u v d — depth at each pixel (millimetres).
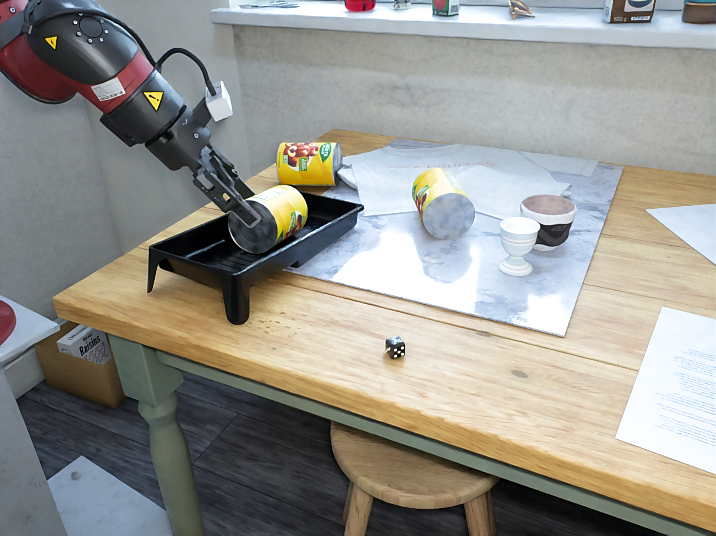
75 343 1720
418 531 1357
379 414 647
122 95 737
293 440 1598
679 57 1089
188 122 785
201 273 769
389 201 1049
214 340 732
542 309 763
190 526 1054
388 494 898
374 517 1390
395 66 1325
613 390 639
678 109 1126
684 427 592
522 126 1263
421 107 1341
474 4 1362
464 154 1236
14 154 1633
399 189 1067
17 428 1053
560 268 846
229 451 1572
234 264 836
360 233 955
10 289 1700
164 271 877
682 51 1083
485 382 655
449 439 618
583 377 657
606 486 558
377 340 723
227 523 1389
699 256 871
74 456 1575
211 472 1517
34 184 1701
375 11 1334
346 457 952
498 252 890
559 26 1115
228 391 1768
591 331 727
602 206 1013
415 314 768
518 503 1413
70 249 1849
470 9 1316
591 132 1210
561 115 1220
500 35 1164
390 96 1362
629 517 631
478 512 948
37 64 738
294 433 1620
